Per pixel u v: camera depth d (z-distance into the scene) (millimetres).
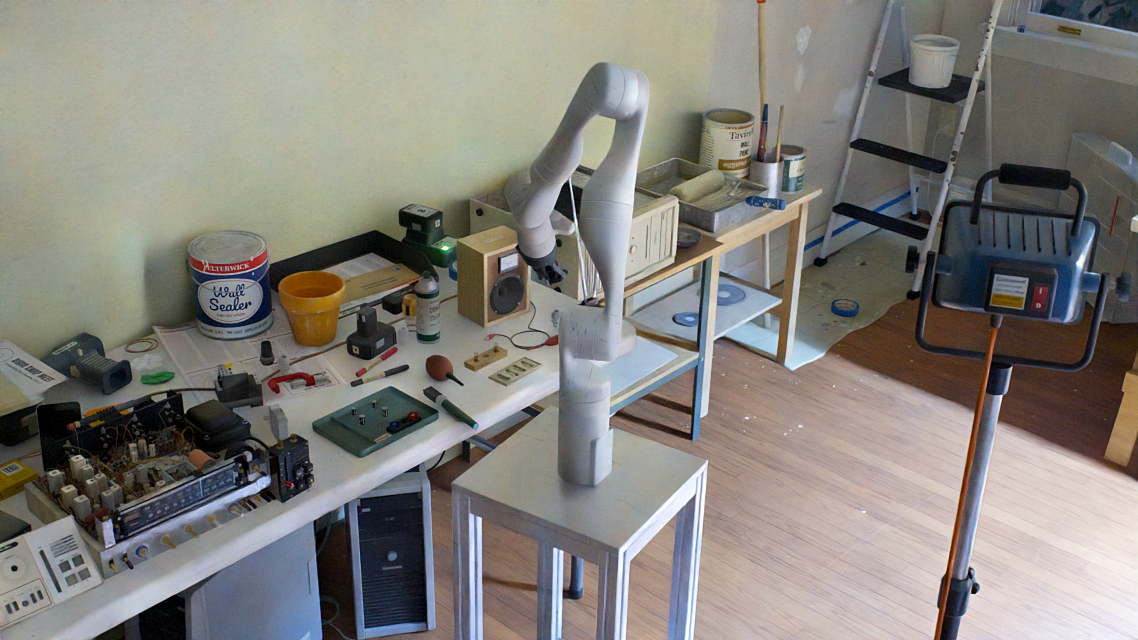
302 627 3045
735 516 3656
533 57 3598
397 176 3353
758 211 3972
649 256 3503
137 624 2769
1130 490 3843
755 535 3581
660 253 3537
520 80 3588
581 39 3726
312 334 2859
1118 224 4691
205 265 2817
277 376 2763
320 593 3298
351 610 3245
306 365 2809
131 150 2751
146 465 2357
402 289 3076
